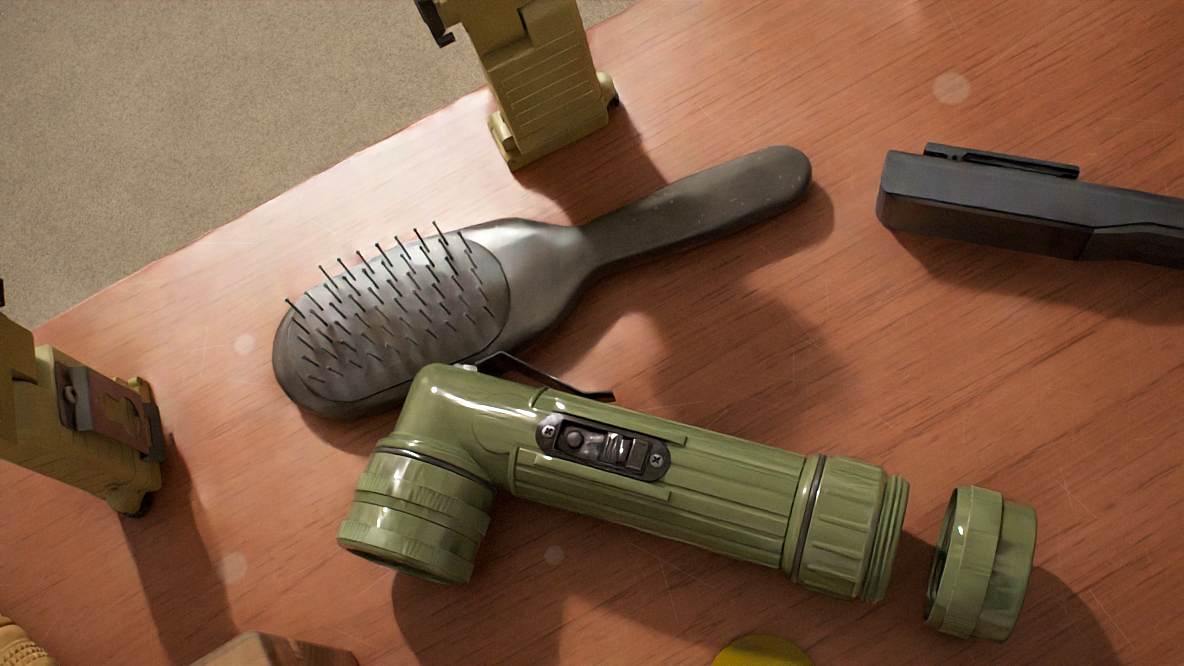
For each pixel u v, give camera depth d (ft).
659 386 1.452
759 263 1.490
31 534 1.502
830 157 1.527
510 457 1.301
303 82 5.046
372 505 1.283
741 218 1.465
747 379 1.439
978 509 1.197
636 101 1.598
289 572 1.436
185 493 1.491
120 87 5.179
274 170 4.911
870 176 1.510
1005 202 1.380
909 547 1.343
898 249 1.470
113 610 1.451
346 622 1.404
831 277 1.469
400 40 5.051
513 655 1.363
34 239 4.966
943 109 1.528
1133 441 1.348
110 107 5.149
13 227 5.004
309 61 5.080
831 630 1.323
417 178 1.604
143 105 5.126
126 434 1.405
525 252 1.475
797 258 1.485
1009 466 1.358
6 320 1.245
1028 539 1.176
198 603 1.439
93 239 4.921
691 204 1.467
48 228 4.974
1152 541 1.307
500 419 1.310
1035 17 1.556
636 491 1.257
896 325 1.436
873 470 1.252
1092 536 1.318
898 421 1.395
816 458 1.265
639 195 1.548
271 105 5.028
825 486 1.225
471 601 1.392
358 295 1.470
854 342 1.436
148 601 1.448
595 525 1.402
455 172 1.599
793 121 1.553
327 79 5.034
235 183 4.916
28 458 1.281
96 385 1.368
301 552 1.443
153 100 5.127
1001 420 1.378
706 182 1.475
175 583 1.452
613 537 1.394
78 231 4.946
